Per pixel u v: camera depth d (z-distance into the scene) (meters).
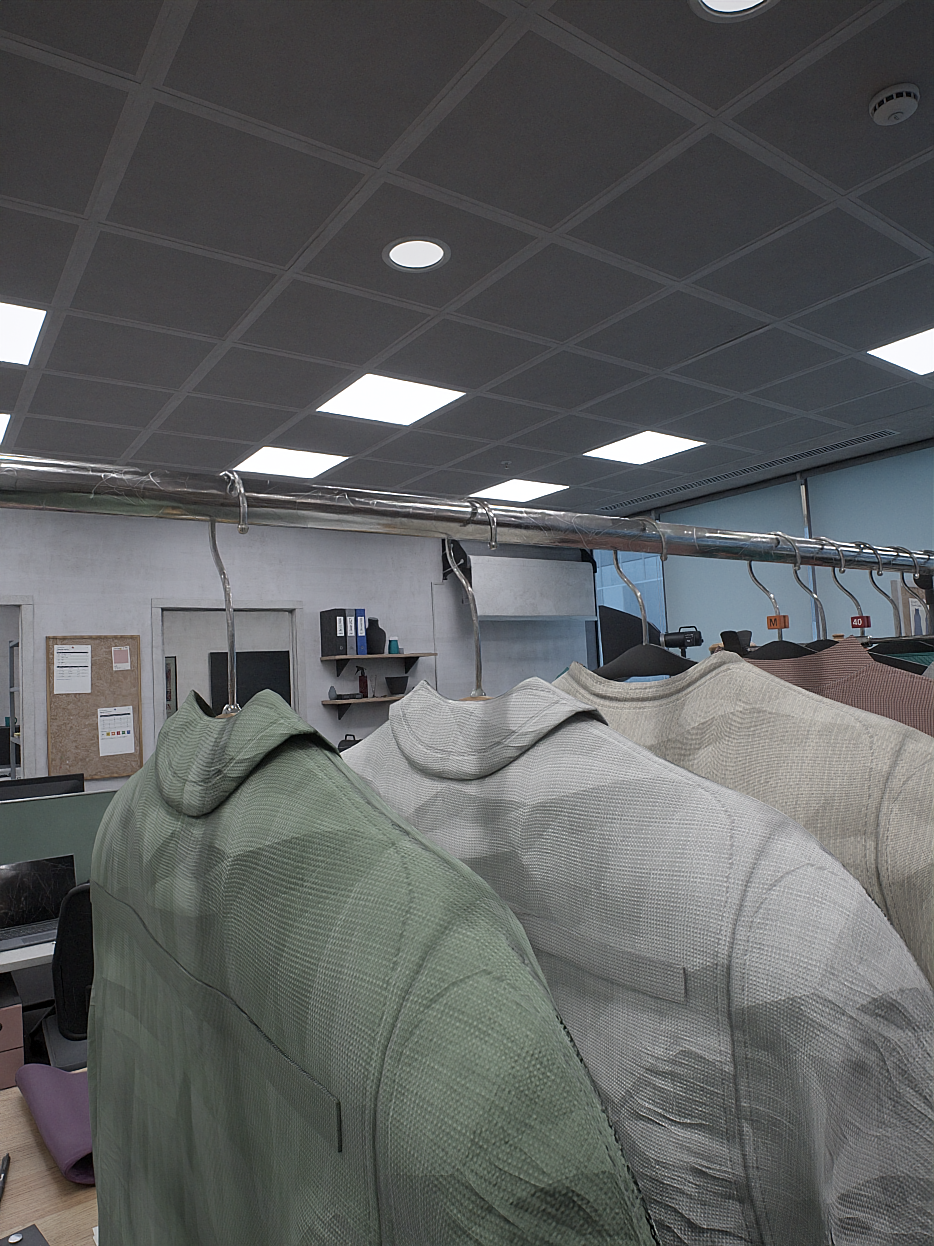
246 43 1.587
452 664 6.507
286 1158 0.272
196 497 0.396
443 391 3.679
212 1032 0.332
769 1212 0.301
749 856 0.317
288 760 0.321
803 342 3.278
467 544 6.483
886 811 0.414
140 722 5.040
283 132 1.865
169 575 5.246
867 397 4.016
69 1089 1.174
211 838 0.345
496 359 3.326
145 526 5.182
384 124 1.857
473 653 6.640
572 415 4.113
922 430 4.647
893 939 0.285
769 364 3.512
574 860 0.380
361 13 1.529
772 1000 0.291
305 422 4.013
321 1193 0.243
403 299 2.751
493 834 0.432
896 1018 0.275
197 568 5.359
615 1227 0.182
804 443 4.832
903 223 2.379
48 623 4.795
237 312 2.780
